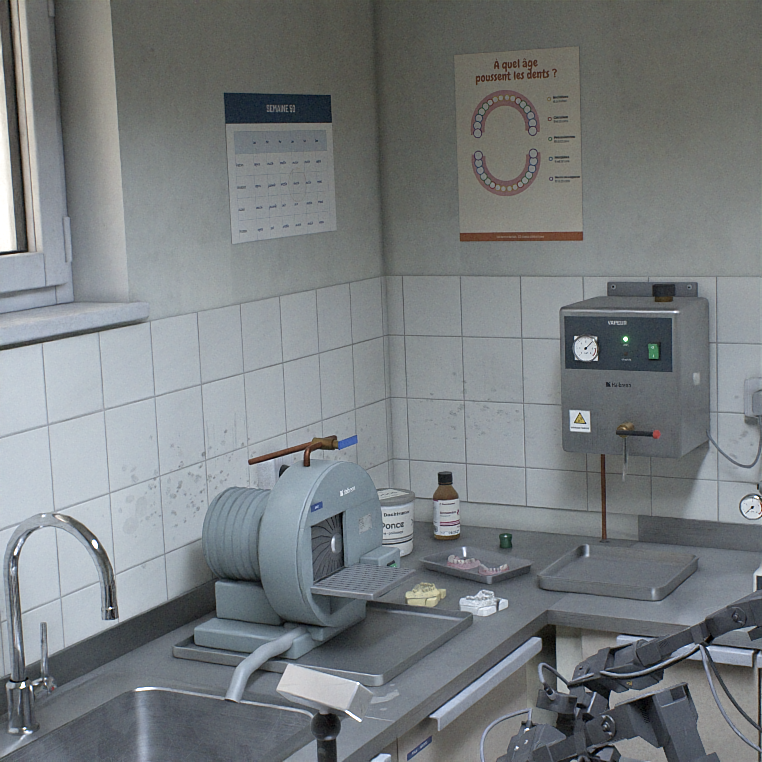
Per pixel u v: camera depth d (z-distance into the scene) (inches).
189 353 115.76
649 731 68.25
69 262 111.08
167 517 114.04
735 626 81.23
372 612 116.79
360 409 139.59
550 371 136.60
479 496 141.82
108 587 90.29
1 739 94.20
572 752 73.74
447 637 109.37
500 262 137.54
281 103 126.26
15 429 99.08
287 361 128.17
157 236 112.10
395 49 139.25
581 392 125.74
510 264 137.11
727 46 125.19
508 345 138.14
